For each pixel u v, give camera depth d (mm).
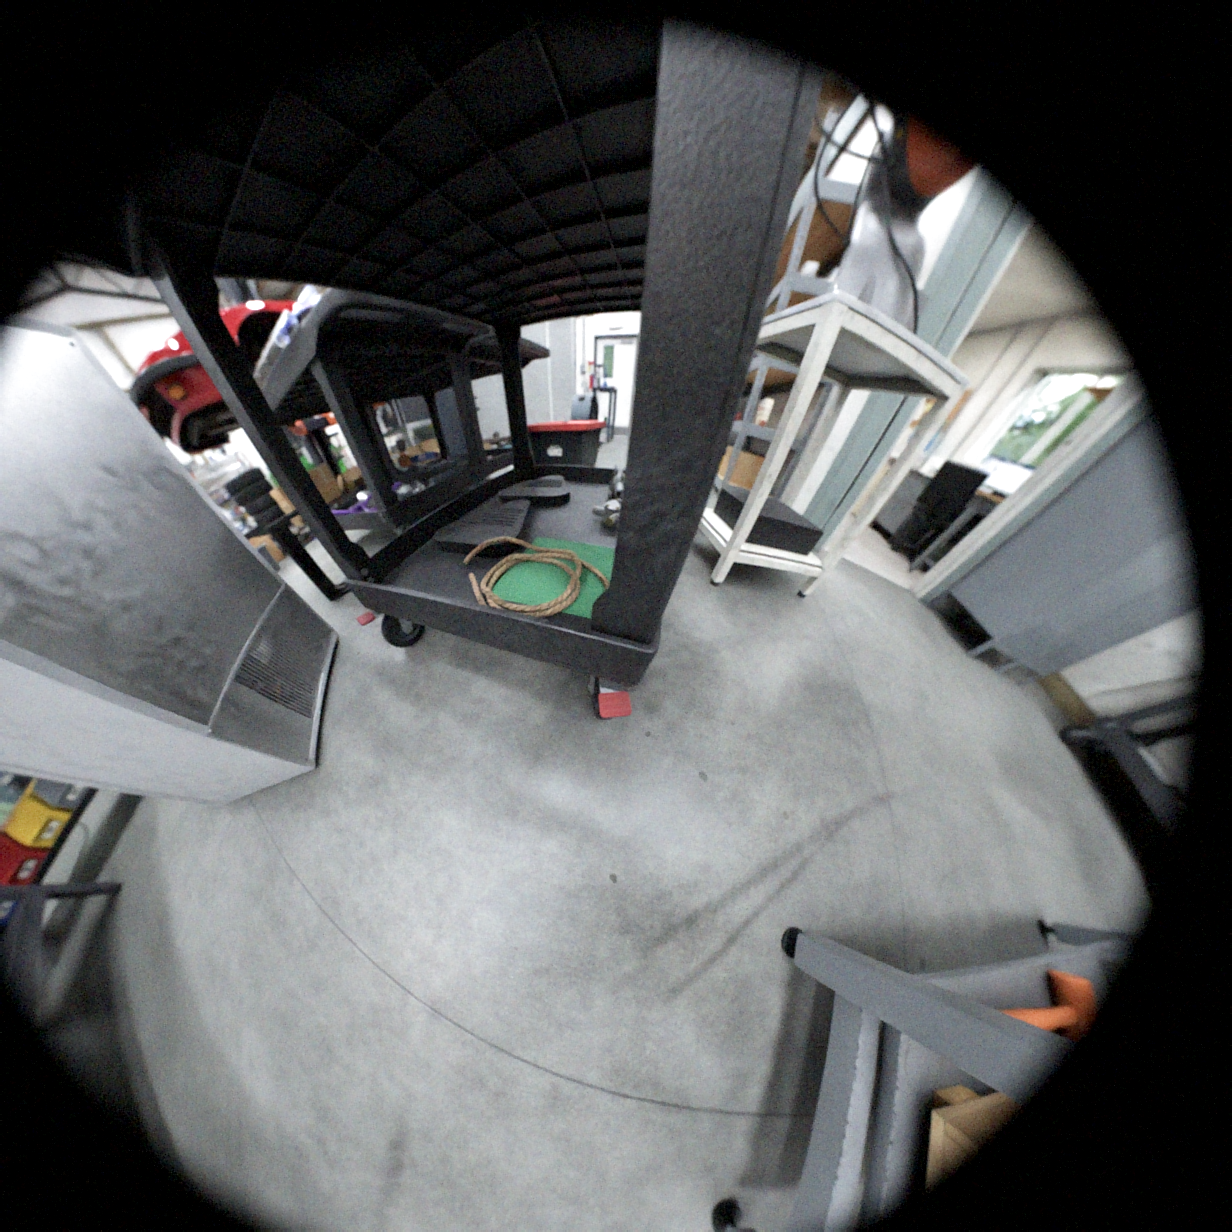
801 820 277
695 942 203
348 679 520
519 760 400
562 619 355
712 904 233
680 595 640
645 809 337
